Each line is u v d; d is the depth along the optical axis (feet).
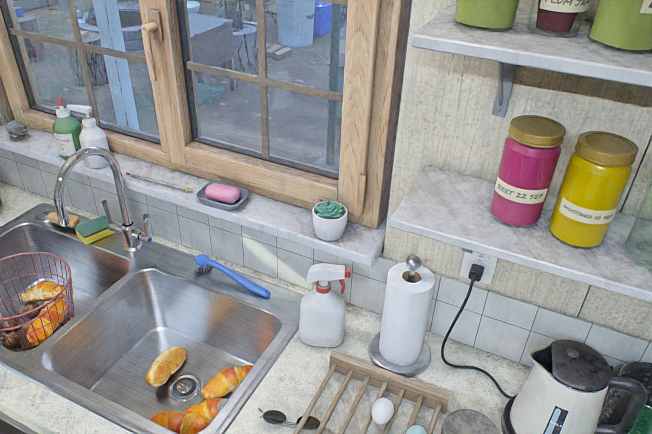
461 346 4.301
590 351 3.338
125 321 4.904
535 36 2.566
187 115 4.610
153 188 4.734
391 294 3.767
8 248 5.402
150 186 4.754
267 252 4.783
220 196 4.462
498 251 2.931
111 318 4.728
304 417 3.612
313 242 4.207
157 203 5.105
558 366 3.237
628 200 3.215
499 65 2.678
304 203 4.506
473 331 4.212
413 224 3.095
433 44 2.520
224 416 3.709
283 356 4.165
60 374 4.332
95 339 4.607
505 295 3.934
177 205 4.993
